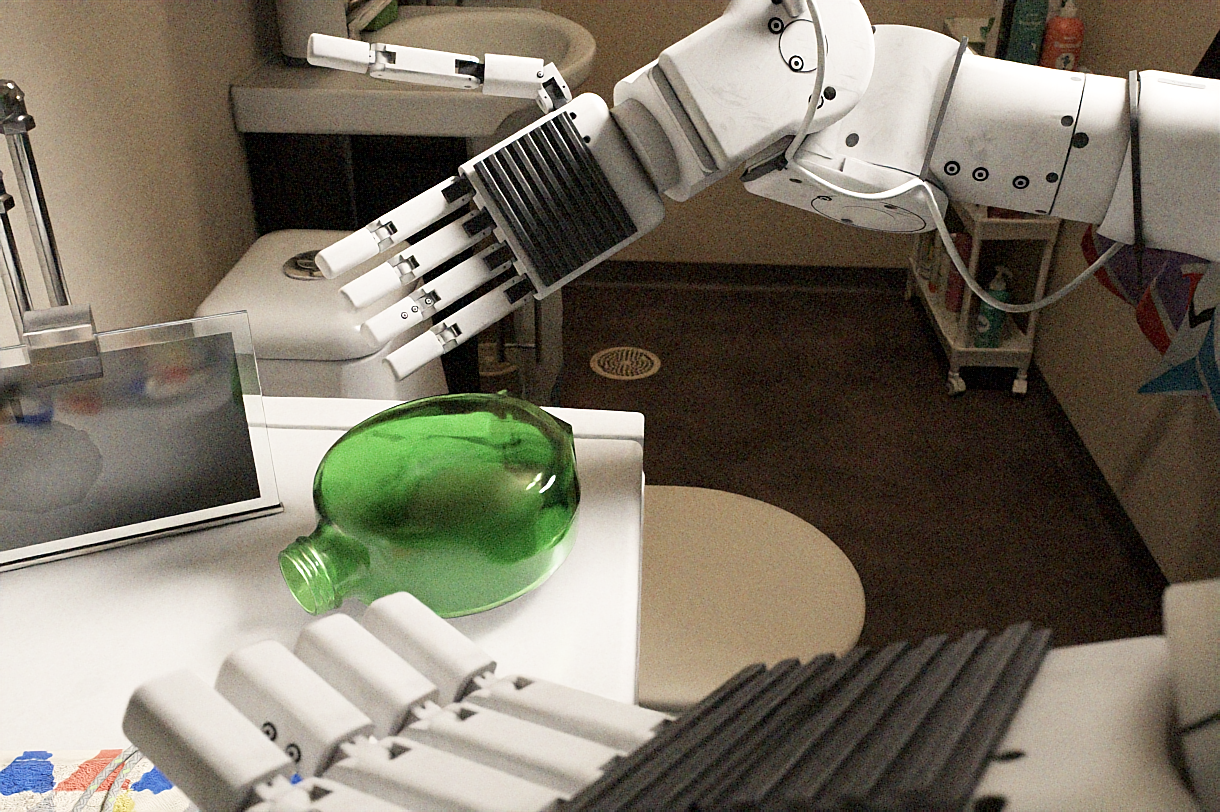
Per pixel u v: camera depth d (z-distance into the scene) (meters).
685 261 2.961
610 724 0.215
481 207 0.585
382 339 0.549
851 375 2.576
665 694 1.071
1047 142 0.573
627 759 0.167
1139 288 0.579
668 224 2.913
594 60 1.426
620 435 0.696
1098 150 0.567
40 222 0.817
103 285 0.979
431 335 0.561
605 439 0.692
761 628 1.149
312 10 1.300
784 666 0.202
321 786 0.182
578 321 2.820
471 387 1.444
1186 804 0.118
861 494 2.156
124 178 1.011
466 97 1.234
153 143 1.067
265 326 0.966
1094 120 0.567
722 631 1.144
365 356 0.988
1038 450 2.294
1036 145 0.575
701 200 2.876
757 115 0.554
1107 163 0.567
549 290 0.581
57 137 0.896
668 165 0.580
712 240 2.929
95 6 0.950
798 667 0.205
